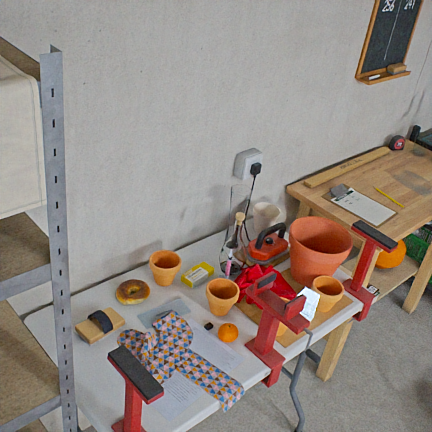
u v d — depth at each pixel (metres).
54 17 1.170
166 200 1.738
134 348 1.488
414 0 2.126
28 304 1.555
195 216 1.885
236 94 1.707
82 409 1.337
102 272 1.704
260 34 1.641
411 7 2.137
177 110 1.570
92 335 1.469
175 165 1.683
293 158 2.123
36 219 1.421
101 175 1.499
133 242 1.733
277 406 2.298
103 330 1.480
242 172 1.870
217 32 1.519
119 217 1.631
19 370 1.216
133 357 1.165
